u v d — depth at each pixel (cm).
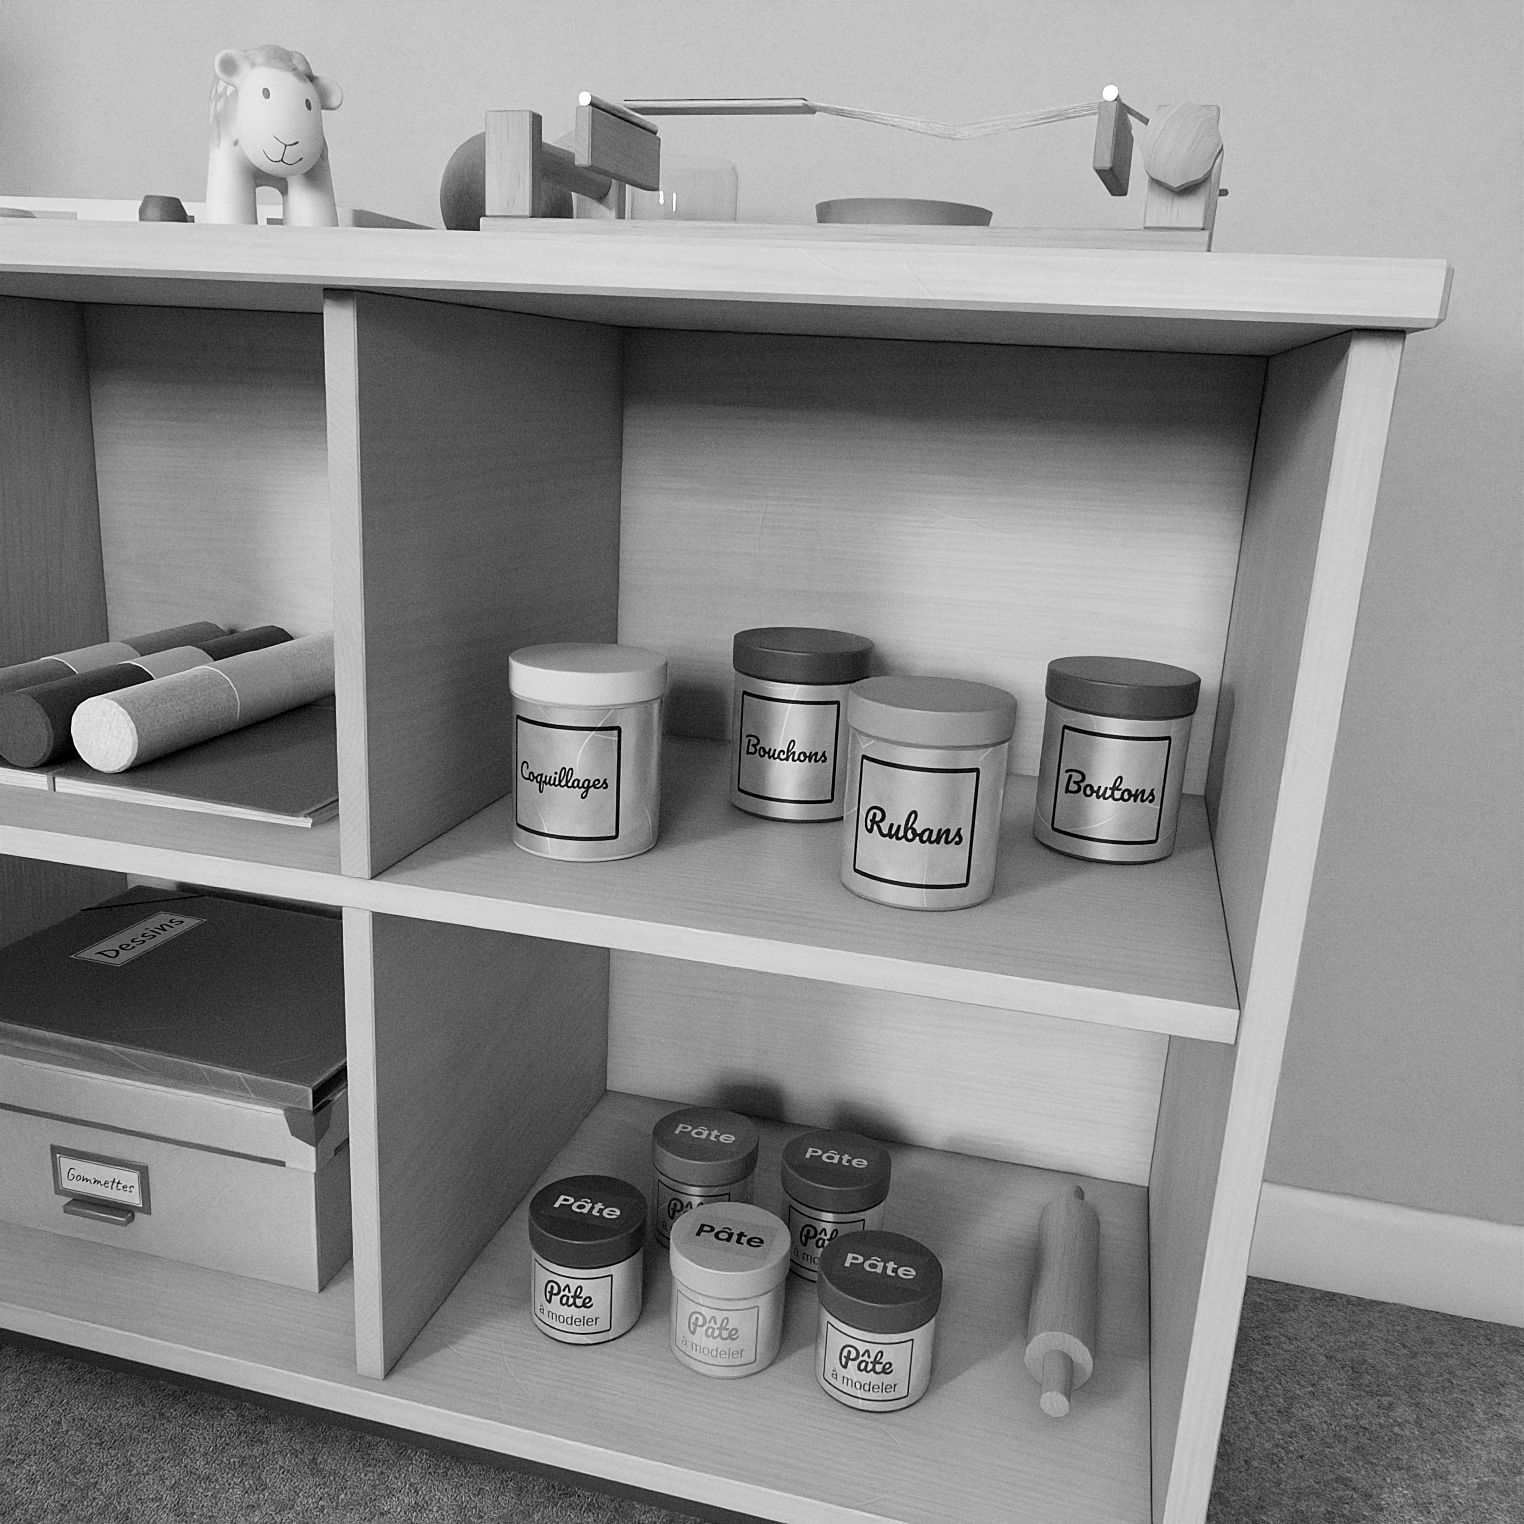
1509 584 84.1
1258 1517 76.9
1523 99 77.8
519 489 79.0
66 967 92.0
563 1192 81.2
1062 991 60.0
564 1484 76.7
